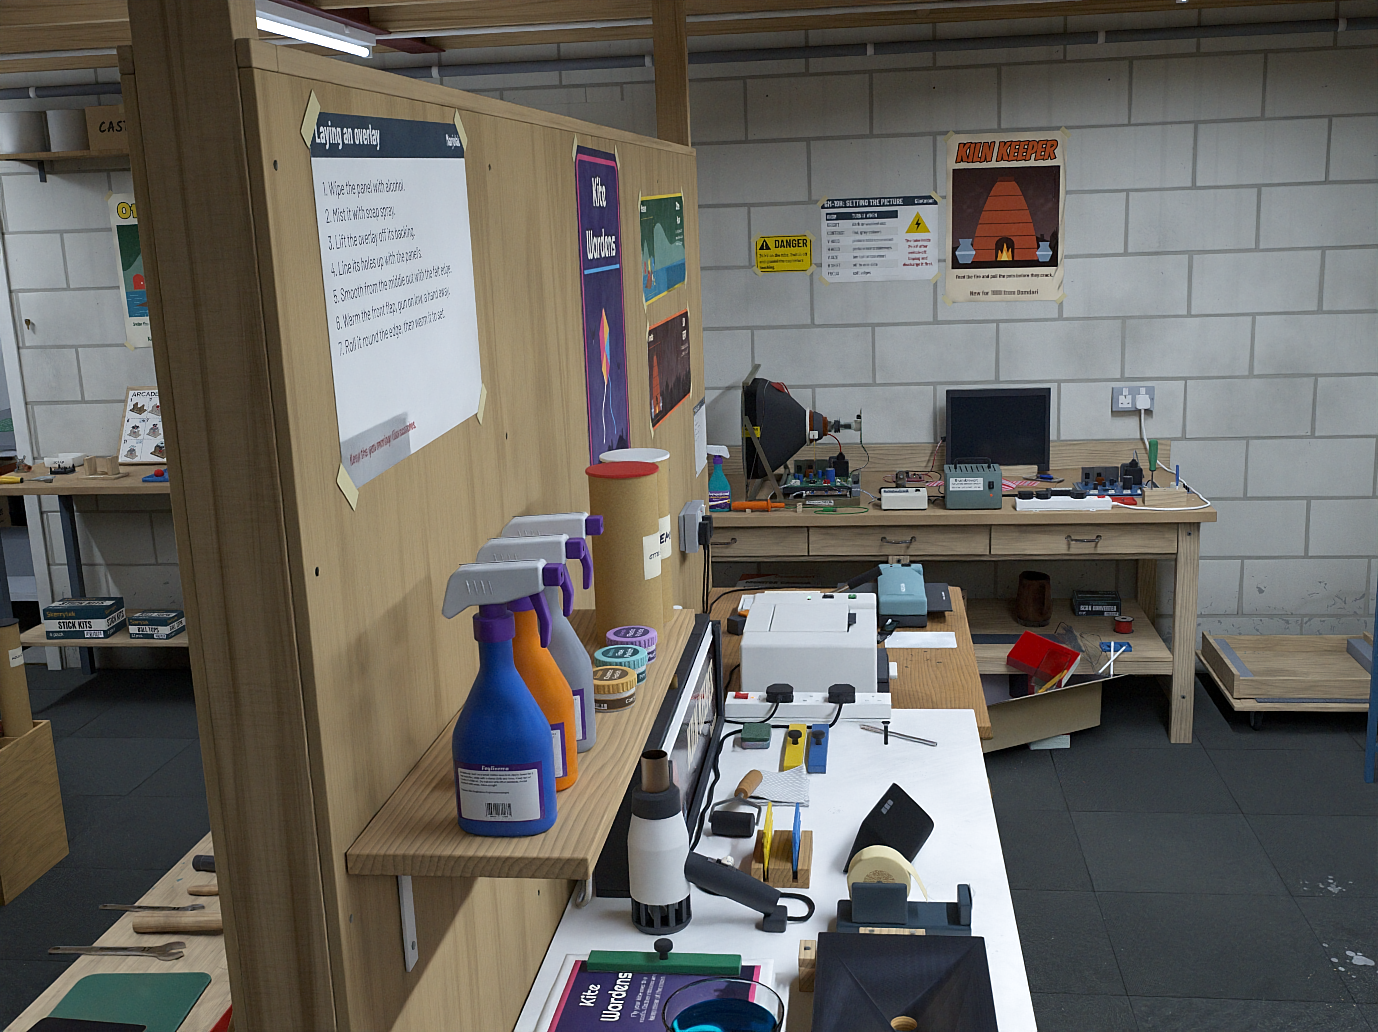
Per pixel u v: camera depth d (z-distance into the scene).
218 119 0.990
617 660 1.473
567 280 1.979
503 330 1.634
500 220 1.626
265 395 1.030
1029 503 4.569
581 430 2.062
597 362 2.183
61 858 4.155
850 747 2.420
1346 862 3.835
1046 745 4.686
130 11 0.981
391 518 1.249
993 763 4.586
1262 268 5.003
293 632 1.069
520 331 1.712
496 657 1.120
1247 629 5.291
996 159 5.031
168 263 1.017
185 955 1.901
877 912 1.785
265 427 1.036
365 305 1.188
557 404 1.908
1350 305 4.995
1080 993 3.264
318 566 1.084
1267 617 5.273
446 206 1.417
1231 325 5.059
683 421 3.165
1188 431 5.158
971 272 5.128
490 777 1.129
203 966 1.871
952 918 1.796
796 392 5.304
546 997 1.693
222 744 1.097
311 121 1.077
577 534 1.268
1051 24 4.914
